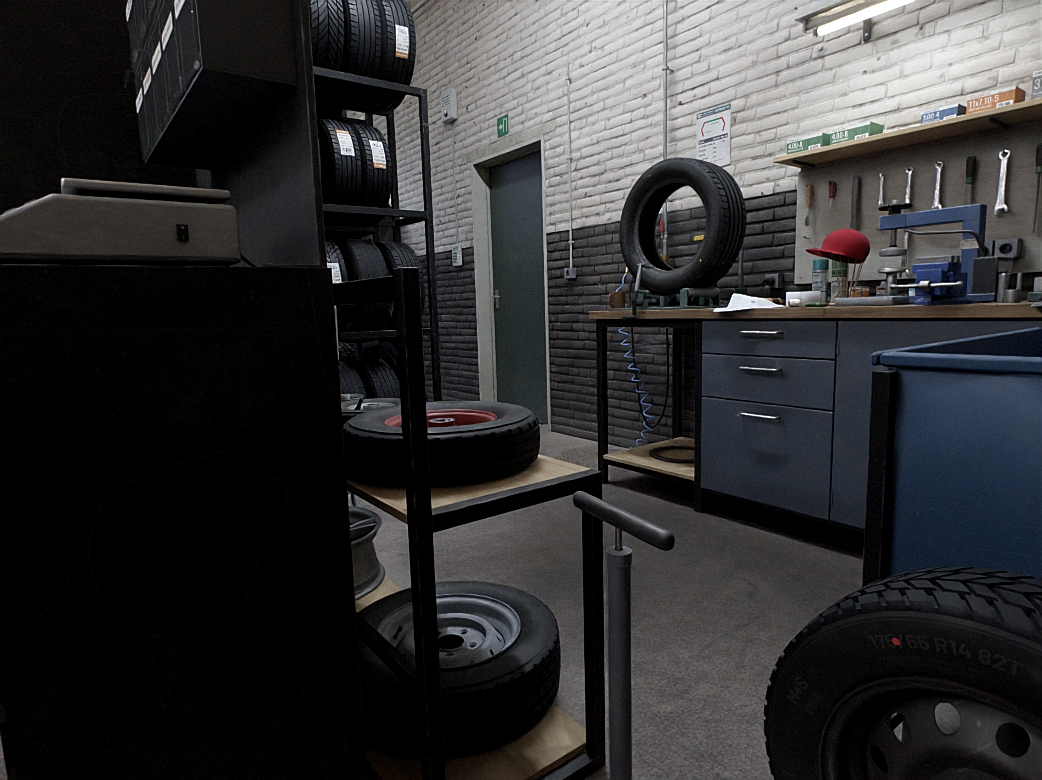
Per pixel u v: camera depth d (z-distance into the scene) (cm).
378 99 362.5
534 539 250.2
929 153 247.1
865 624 80.6
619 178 381.3
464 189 519.7
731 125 317.4
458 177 524.7
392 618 152.2
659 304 293.7
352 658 94.2
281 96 89.6
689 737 134.0
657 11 345.7
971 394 96.9
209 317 78.1
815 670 86.7
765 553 229.2
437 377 386.2
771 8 294.1
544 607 152.9
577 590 204.4
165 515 77.1
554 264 438.1
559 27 409.3
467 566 226.2
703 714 141.3
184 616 79.5
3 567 68.0
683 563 222.8
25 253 70.3
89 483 72.1
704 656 164.3
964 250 212.6
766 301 263.8
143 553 76.1
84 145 137.0
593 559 118.9
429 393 607.5
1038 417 90.6
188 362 77.1
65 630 72.0
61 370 69.5
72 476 71.0
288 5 84.0
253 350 81.6
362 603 189.9
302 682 89.8
